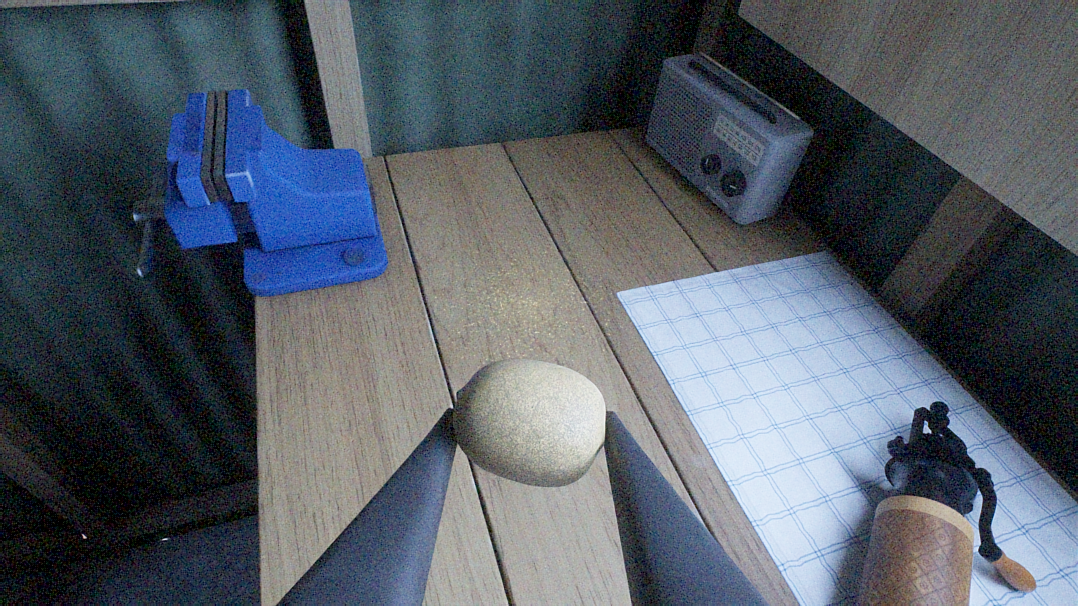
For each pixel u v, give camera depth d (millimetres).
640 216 656
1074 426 500
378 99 752
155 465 1110
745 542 406
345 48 636
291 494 406
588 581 380
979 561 408
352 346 499
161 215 517
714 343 530
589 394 177
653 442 455
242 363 1000
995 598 391
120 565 1169
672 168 730
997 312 546
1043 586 398
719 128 637
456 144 823
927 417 449
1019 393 548
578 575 382
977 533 422
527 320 535
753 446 459
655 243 625
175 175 469
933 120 495
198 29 621
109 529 1125
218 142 478
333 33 621
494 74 778
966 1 452
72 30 594
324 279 536
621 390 488
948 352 607
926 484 393
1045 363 523
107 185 705
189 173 446
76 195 714
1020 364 540
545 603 369
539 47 771
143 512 1166
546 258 596
